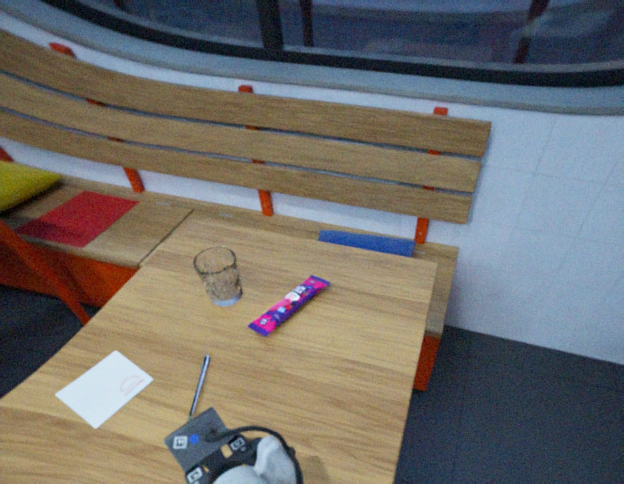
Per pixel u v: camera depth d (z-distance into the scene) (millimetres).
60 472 614
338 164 1299
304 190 1414
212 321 822
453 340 1727
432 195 1280
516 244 1380
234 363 750
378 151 1225
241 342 784
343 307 850
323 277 915
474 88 1118
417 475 1333
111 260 1408
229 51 1314
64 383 719
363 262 951
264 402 694
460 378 1594
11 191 1572
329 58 1237
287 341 786
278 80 1195
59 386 715
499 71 1131
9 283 1820
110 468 615
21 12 1343
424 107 1141
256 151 1355
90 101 1441
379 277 915
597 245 1291
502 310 1623
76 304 1601
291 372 736
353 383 720
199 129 1356
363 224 1512
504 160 1183
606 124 1044
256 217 1579
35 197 1662
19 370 1620
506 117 1095
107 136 1530
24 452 638
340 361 753
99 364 745
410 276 917
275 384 719
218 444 469
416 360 755
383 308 848
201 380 716
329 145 1259
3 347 1699
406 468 1349
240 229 1040
